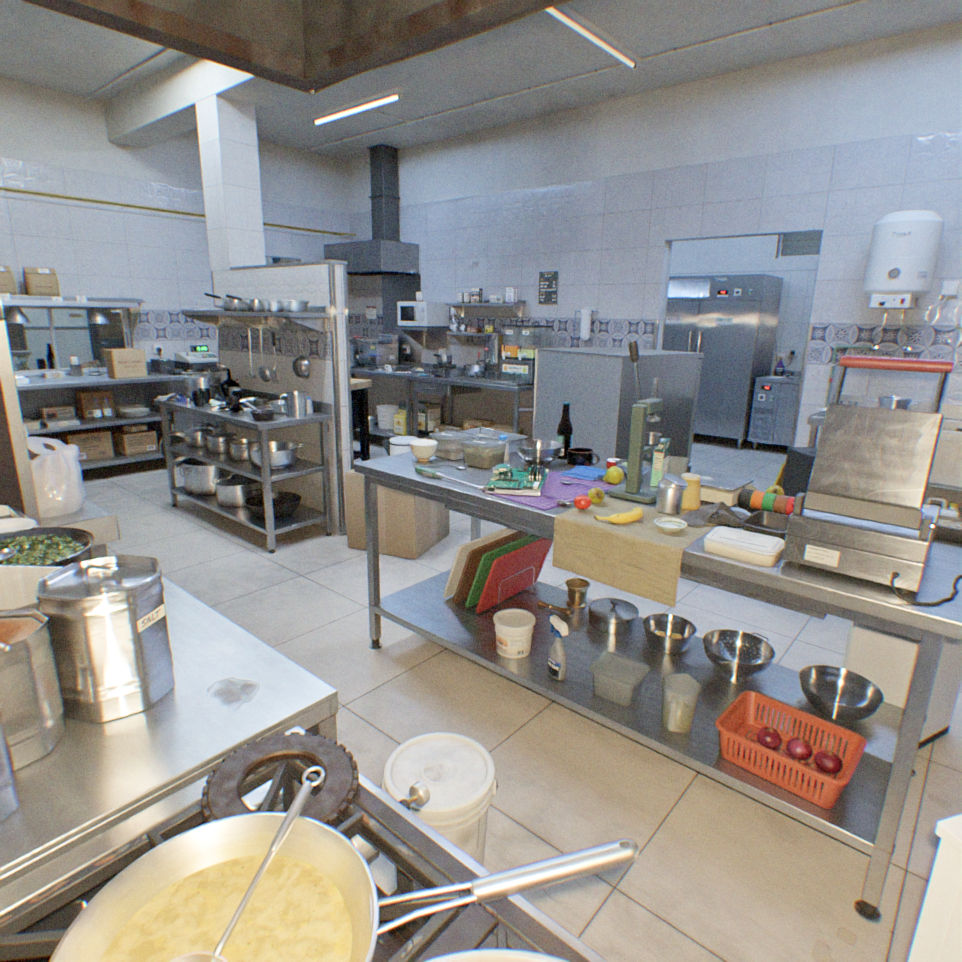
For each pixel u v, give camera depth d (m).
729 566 1.624
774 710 2.077
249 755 0.927
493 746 2.200
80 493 1.688
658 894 1.643
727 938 1.528
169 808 0.856
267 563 3.765
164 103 4.757
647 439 2.196
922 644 1.392
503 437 2.692
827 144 4.247
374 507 2.662
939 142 3.858
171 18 0.833
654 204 5.111
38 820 0.815
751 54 4.228
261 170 6.661
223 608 3.183
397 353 7.297
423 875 0.763
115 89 5.133
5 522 1.322
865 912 1.595
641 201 5.178
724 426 7.394
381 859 1.733
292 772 0.950
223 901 0.695
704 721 2.013
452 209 6.524
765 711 1.967
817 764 1.790
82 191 5.462
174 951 0.639
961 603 1.405
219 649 1.238
